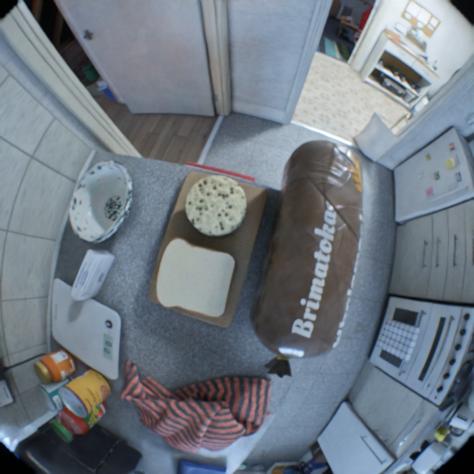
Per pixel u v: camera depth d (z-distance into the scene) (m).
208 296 0.247
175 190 0.322
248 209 0.295
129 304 0.286
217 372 0.263
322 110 1.429
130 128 1.418
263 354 0.269
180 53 0.782
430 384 0.334
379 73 1.430
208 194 0.261
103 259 0.268
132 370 0.253
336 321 0.166
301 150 0.222
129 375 0.244
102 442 0.153
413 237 0.959
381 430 0.412
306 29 0.538
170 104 1.300
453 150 0.536
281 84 1.006
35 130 0.167
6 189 0.143
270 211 0.313
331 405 0.952
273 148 1.342
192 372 0.263
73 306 0.265
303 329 0.162
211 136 1.365
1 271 0.145
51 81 0.141
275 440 0.888
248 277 0.294
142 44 0.680
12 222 0.170
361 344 1.056
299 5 0.399
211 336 0.277
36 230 0.236
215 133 1.374
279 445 0.868
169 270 0.254
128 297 0.288
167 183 0.325
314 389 1.000
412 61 0.805
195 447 0.167
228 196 0.260
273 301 0.188
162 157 1.345
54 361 0.200
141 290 0.291
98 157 0.343
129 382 0.231
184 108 1.339
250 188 0.302
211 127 1.387
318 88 1.496
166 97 1.215
